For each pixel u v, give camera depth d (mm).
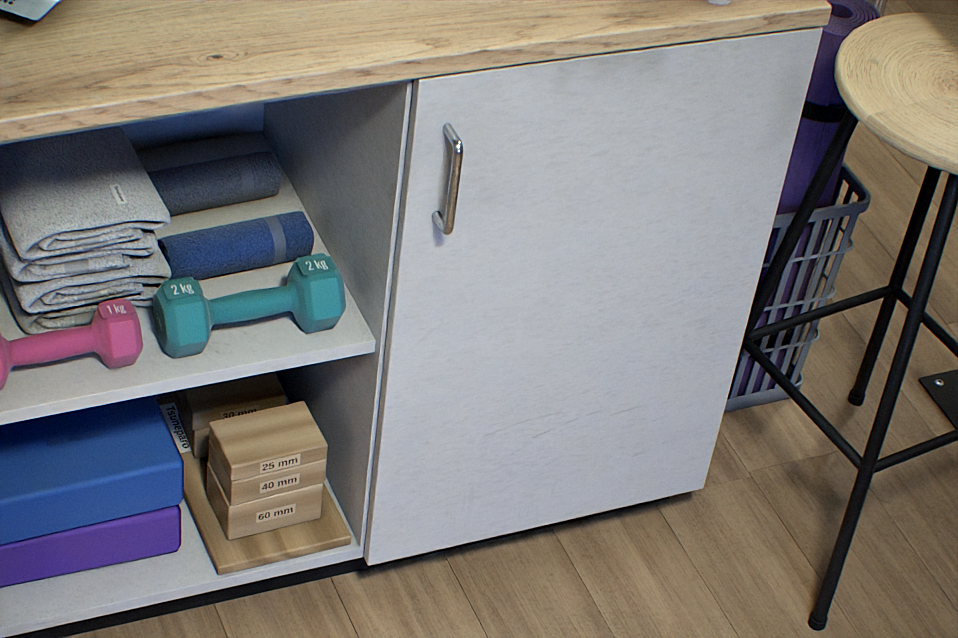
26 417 2049
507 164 2028
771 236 2588
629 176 2108
